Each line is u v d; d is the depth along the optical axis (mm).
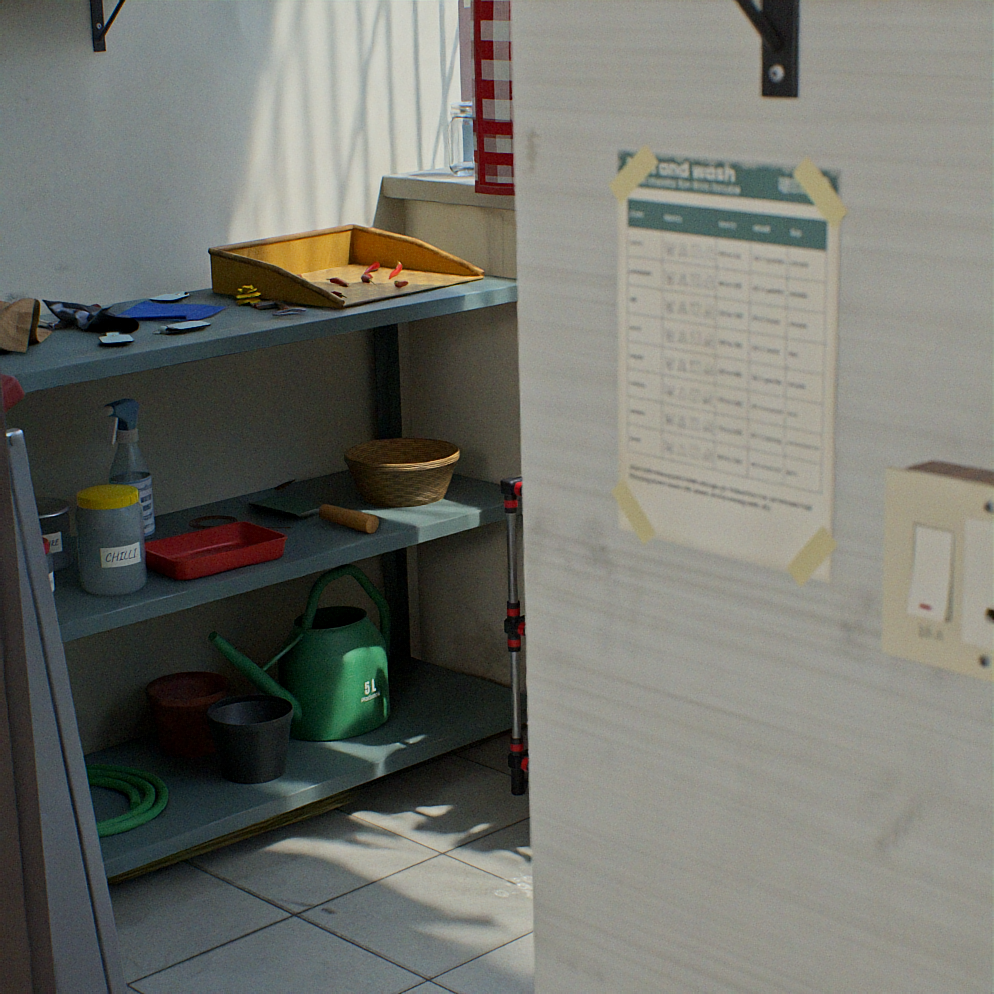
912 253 1006
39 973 2245
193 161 3543
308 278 3629
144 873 3334
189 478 3649
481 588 3941
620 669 1207
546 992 1312
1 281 3329
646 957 1240
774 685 1125
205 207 3576
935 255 997
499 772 3701
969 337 993
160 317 3276
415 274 3643
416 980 2970
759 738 1140
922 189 995
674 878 1209
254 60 3595
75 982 2440
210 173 3571
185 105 3513
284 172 3680
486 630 3954
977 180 972
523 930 3111
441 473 3592
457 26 3900
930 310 1005
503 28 3300
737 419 1105
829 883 1125
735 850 1170
